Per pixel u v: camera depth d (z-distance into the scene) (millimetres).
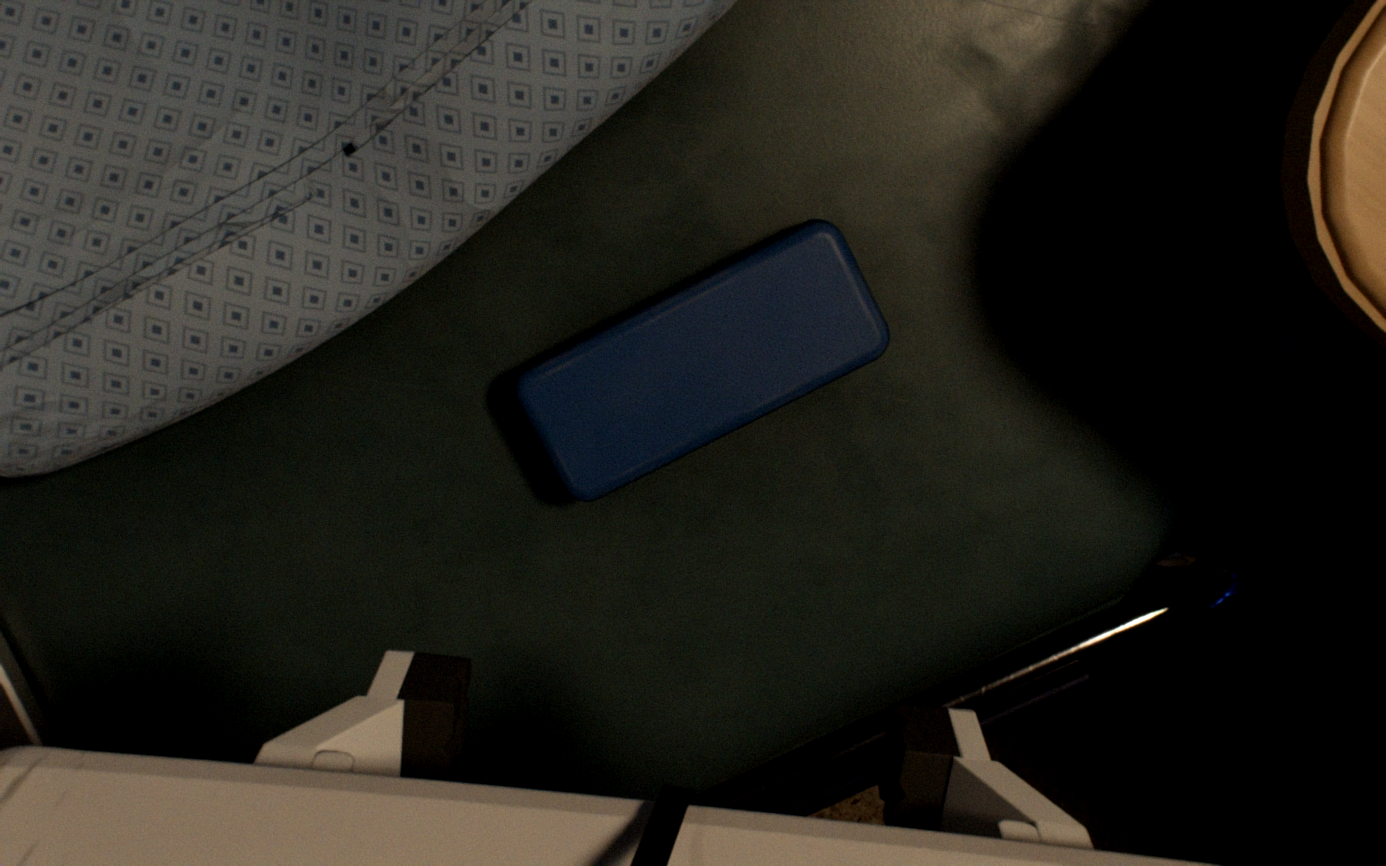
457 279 433
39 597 452
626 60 381
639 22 377
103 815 178
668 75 423
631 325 406
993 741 1244
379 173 396
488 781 463
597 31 376
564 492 445
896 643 456
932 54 422
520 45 375
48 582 451
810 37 421
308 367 438
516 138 386
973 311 435
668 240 431
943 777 229
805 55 422
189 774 187
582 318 435
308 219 398
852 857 186
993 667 602
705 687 458
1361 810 1254
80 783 183
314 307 403
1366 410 579
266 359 405
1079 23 420
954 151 427
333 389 439
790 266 402
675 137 426
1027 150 426
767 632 454
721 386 408
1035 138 426
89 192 385
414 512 446
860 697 467
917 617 454
